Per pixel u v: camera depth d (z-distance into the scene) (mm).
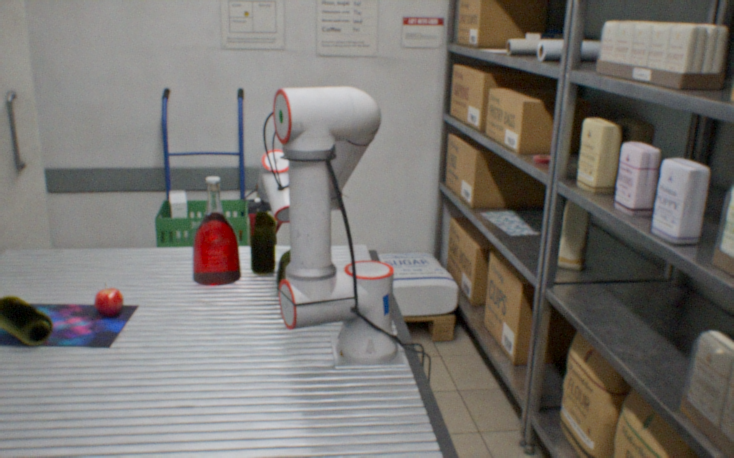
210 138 3545
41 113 3413
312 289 1522
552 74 2237
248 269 2208
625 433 1930
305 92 1438
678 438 1736
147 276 2138
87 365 1611
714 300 2245
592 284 2359
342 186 1757
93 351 1676
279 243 3762
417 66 3552
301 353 1685
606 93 2921
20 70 2678
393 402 1483
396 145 3668
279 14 3392
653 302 2223
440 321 3326
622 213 1875
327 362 1643
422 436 1367
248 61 3449
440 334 3348
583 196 2041
